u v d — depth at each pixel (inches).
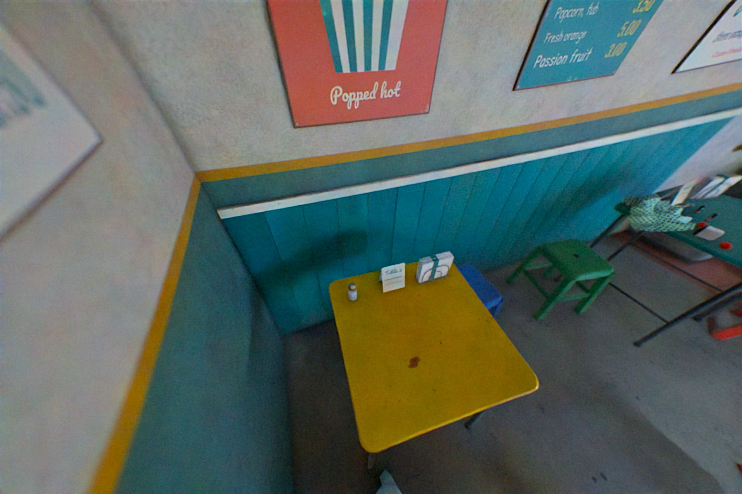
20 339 11.14
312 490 45.94
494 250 74.48
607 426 53.66
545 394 57.02
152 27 24.80
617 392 58.05
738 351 66.07
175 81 27.44
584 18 37.92
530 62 39.17
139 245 18.95
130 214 18.92
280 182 38.20
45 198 12.92
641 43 44.83
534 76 40.94
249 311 41.63
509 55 37.80
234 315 34.28
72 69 18.07
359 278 43.99
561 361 62.15
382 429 28.73
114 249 16.62
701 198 61.92
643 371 61.46
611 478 48.50
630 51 45.07
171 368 19.14
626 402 56.82
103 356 14.22
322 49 29.20
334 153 38.11
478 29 34.08
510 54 37.76
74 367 12.76
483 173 51.37
